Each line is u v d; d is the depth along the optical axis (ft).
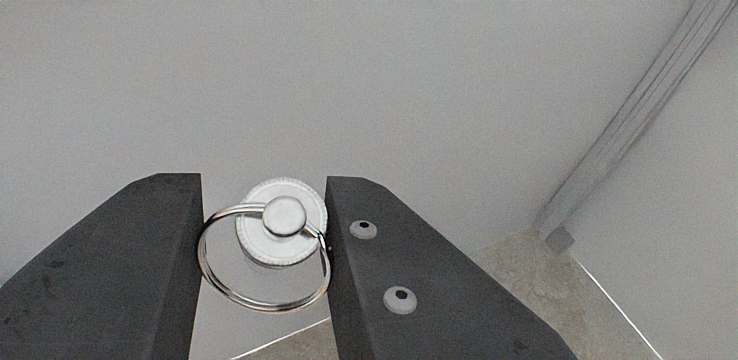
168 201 0.262
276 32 0.513
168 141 0.541
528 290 1.698
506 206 1.546
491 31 0.742
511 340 0.207
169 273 0.204
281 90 0.585
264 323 1.142
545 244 1.921
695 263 1.409
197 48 0.470
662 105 1.399
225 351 1.143
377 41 0.615
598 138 1.561
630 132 1.439
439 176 1.058
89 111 0.445
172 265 0.209
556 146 1.366
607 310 1.723
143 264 0.205
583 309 1.696
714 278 1.355
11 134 0.402
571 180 1.713
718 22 1.114
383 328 0.199
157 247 0.219
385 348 0.188
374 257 0.249
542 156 1.362
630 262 1.651
